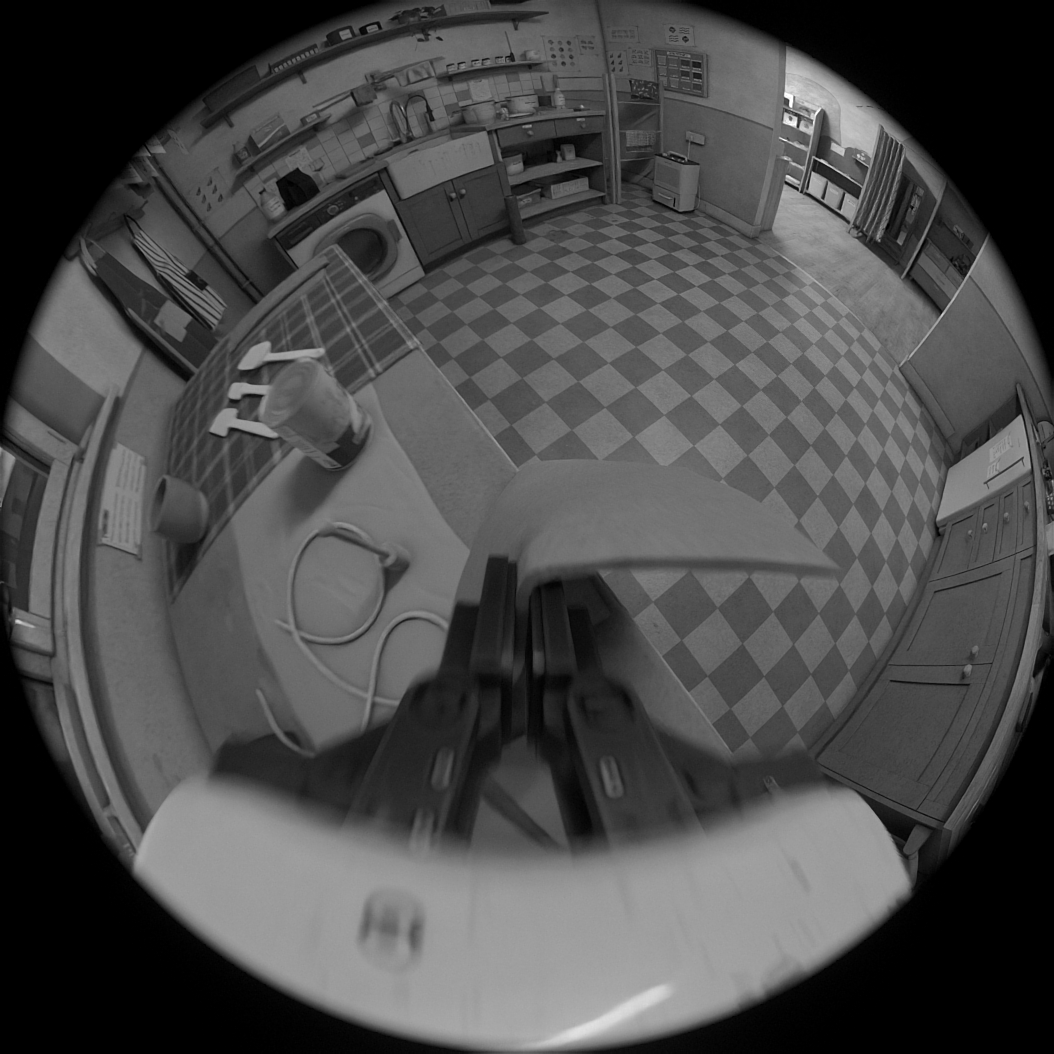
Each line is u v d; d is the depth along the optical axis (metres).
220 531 0.342
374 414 0.340
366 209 1.109
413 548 0.290
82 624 0.118
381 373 0.358
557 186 1.626
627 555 0.070
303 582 0.297
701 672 0.978
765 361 1.261
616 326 1.406
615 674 0.240
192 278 0.609
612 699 0.051
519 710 0.241
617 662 0.242
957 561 0.552
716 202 1.538
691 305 1.402
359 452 0.323
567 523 0.090
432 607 0.273
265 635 0.288
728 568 0.066
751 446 1.163
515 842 0.196
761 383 1.232
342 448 0.301
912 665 0.541
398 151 1.062
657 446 1.217
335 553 0.300
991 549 0.326
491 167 1.214
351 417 0.295
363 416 0.318
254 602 0.301
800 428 1.150
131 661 0.198
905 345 1.170
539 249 1.677
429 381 0.341
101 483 0.233
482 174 1.238
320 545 0.305
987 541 0.369
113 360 0.261
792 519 1.061
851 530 0.996
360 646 0.272
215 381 0.465
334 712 0.256
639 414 1.263
